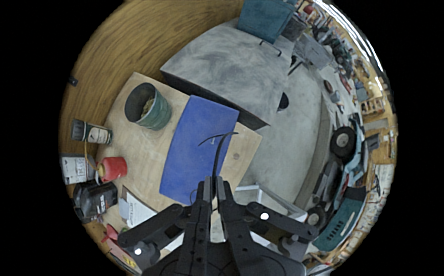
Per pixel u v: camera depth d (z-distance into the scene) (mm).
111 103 242
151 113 184
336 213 554
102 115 211
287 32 498
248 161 301
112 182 213
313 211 838
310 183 1141
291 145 1307
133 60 237
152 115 191
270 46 424
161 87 288
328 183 863
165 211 51
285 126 1324
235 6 426
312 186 1075
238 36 401
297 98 1431
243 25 386
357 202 338
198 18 343
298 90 1463
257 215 56
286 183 1237
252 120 396
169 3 123
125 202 205
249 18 321
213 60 357
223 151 293
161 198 249
